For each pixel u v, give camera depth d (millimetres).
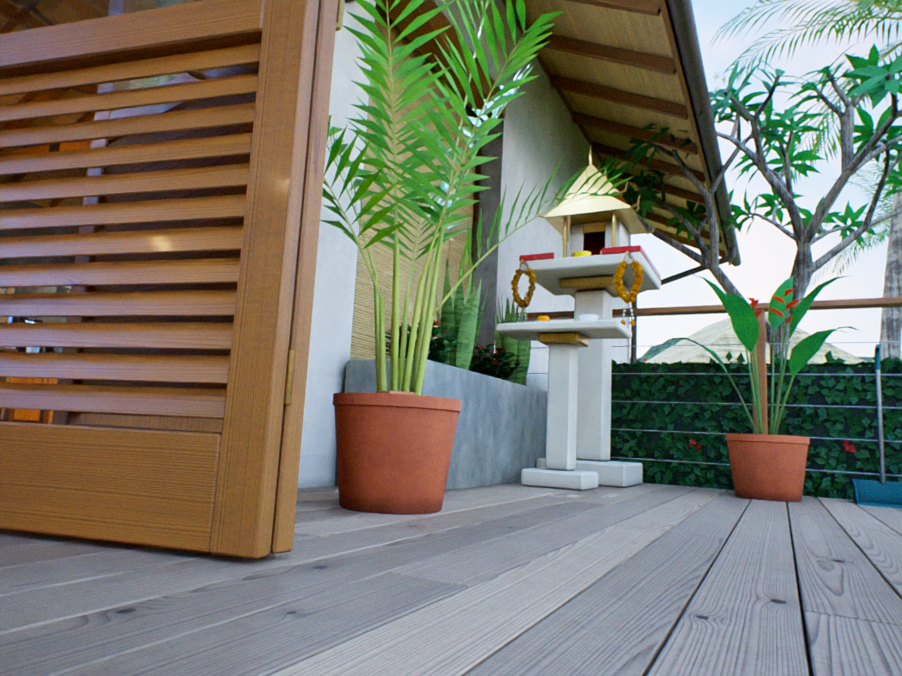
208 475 1047
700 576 1111
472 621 765
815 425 3698
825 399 3695
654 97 4688
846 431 3626
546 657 652
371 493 1729
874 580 1169
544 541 1399
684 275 7422
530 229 4624
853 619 879
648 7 3509
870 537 1802
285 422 1076
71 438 1139
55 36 1307
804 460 3002
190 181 1167
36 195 1268
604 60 4295
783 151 5367
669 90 4478
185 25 1211
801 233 4748
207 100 1398
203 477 1049
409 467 1734
